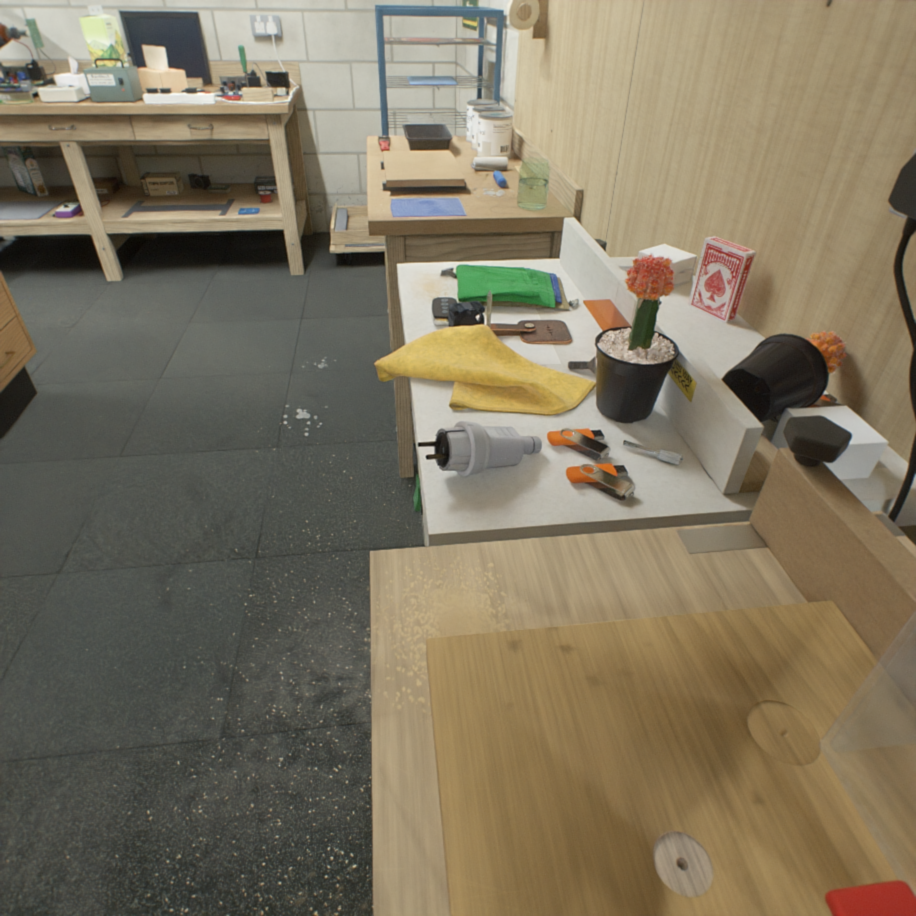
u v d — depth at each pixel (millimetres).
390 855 224
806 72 667
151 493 1840
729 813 221
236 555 1645
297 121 3392
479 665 268
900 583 260
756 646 277
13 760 1205
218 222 3049
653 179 1052
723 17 815
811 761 237
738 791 227
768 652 275
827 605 297
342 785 1175
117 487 1860
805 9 662
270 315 2845
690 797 225
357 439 2075
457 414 620
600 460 562
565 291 877
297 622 1475
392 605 315
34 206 3111
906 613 257
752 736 244
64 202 3210
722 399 517
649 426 608
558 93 1559
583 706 253
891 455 575
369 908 1019
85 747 1227
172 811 1134
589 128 1351
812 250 675
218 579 1578
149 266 3315
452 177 1569
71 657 1389
